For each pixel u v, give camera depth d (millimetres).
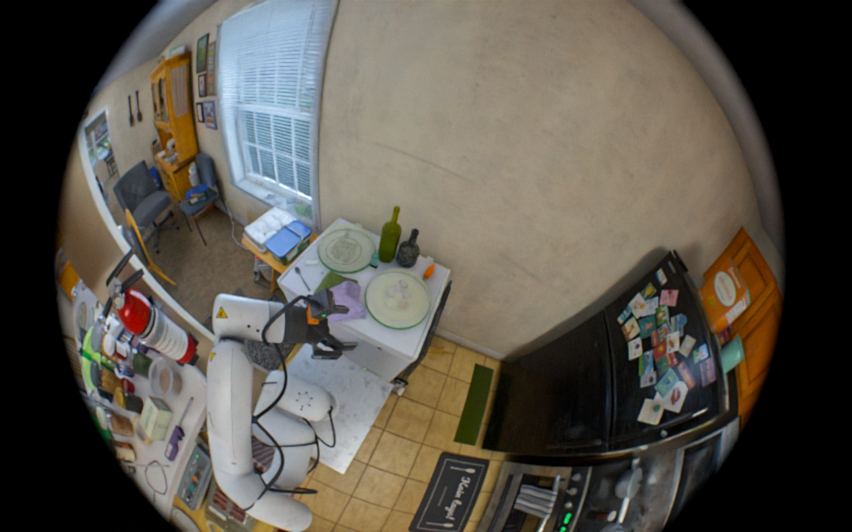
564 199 765
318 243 1085
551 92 522
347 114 837
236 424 171
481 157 795
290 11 426
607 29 240
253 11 388
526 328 1405
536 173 749
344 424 586
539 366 1200
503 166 786
